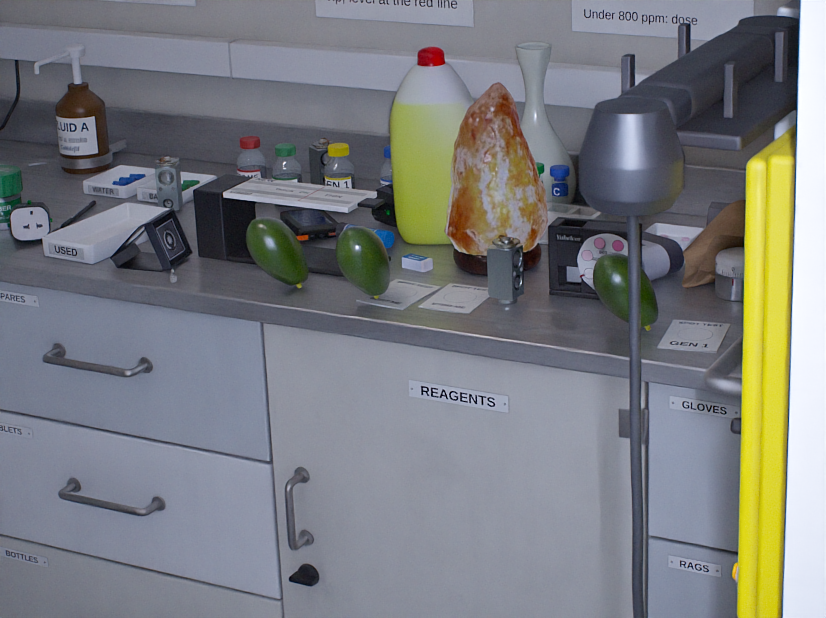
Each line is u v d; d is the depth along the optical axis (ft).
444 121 8.977
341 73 10.167
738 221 8.472
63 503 9.681
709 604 8.033
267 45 10.348
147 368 9.097
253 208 9.300
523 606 8.502
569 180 9.403
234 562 9.249
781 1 9.002
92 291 9.015
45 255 9.324
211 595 9.393
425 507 8.586
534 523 8.329
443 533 8.585
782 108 3.113
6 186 9.692
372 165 10.335
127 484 9.423
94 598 9.796
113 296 8.962
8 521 9.919
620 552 8.164
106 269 9.095
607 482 8.081
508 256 8.295
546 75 9.591
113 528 9.568
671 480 7.928
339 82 10.191
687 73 3.068
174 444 9.217
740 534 3.184
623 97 2.959
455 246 8.822
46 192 10.404
